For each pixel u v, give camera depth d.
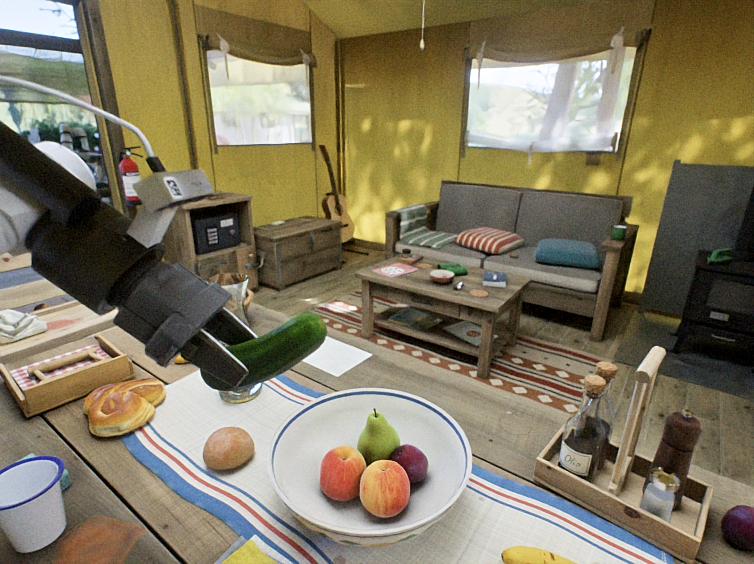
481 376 2.322
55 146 0.404
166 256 3.202
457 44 3.601
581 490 0.625
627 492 0.647
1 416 0.813
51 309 1.274
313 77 4.098
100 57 2.619
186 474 0.681
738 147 2.734
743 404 2.141
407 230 3.567
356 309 3.189
